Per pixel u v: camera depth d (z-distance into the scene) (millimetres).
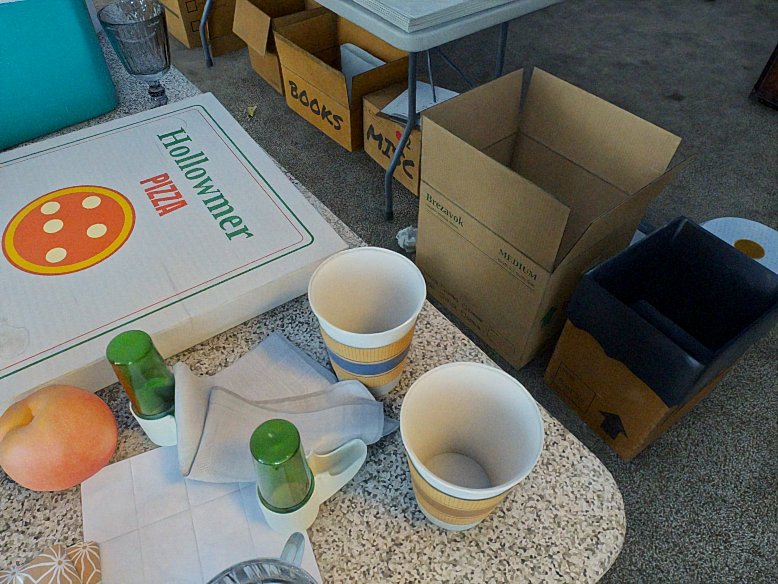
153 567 387
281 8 2682
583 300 1253
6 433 384
